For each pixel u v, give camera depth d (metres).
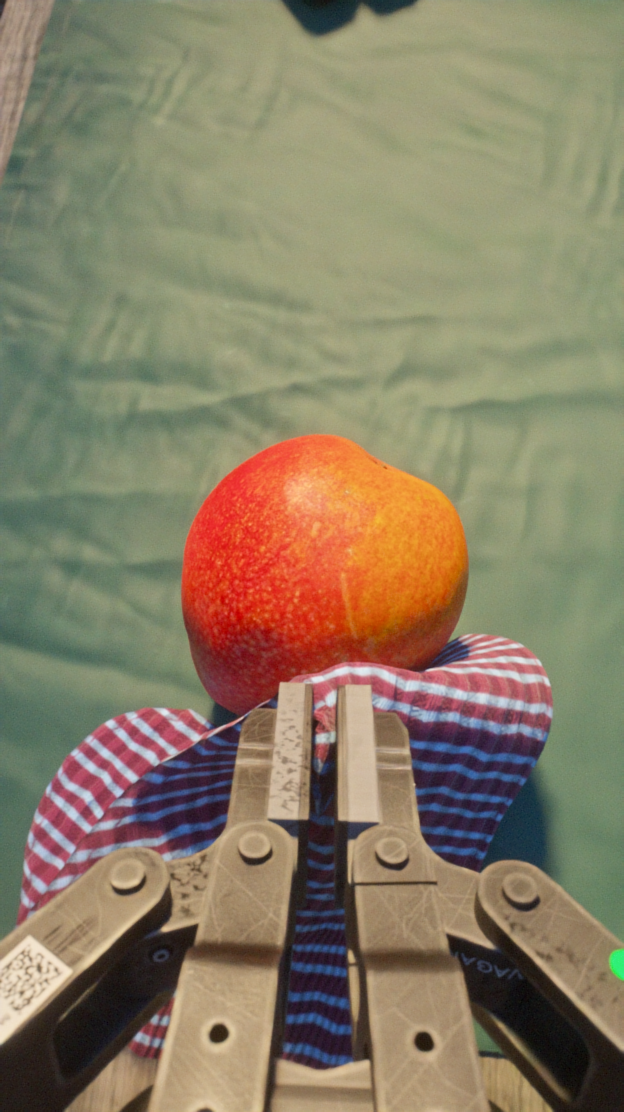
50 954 0.104
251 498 0.181
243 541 0.177
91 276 0.302
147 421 0.275
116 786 0.224
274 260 0.295
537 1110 0.192
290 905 0.121
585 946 0.106
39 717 0.240
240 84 0.332
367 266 0.289
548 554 0.242
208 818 0.208
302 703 0.150
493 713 0.180
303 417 0.269
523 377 0.265
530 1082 0.113
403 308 0.281
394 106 0.317
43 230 0.314
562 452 0.254
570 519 0.245
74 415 0.279
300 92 0.326
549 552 0.242
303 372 0.275
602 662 0.228
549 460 0.253
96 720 0.238
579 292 0.275
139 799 0.197
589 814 0.214
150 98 0.334
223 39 0.343
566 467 0.252
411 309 0.280
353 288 0.286
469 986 0.117
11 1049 0.096
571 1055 0.113
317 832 0.161
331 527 0.173
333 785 0.156
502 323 0.274
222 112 0.327
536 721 0.188
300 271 0.292
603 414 0.257
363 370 0.273
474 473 0.254
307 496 0.176
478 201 0.295
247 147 0.318
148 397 0.279
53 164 0.327
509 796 0.195
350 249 0.293
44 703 0.241
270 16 0.345
